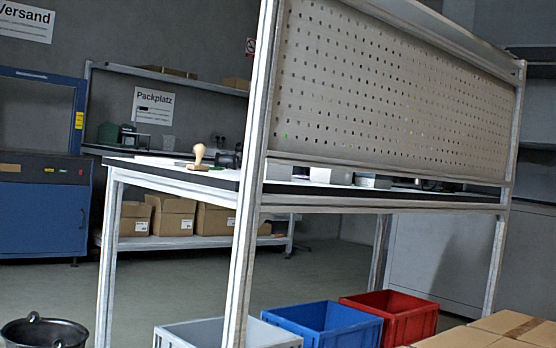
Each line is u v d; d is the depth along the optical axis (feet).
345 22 4.780
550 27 11.405
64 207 12.019
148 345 8.315
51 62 13.359
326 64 4.671
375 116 5.264
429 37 5.617
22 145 13.121
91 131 14.412
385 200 5.419
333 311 7.634
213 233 15.466
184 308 10.507
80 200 12.278
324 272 15.526
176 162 5.448
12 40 12.566
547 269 10.469
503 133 7.507
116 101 14.819
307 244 20.212
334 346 6.459
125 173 5.431
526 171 17.031
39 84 13.220
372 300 8.524
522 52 10.991
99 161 14.695
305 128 4.586
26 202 11.374
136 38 14.978
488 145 7.186
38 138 13.394
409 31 5.442
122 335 8.581
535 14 11.654
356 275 15.603
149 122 15.635
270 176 4.886
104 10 14.172
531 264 10.714
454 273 11.949
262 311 6.832
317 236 21.606
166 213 15.304
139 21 14.965
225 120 17.618
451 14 13.197
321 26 4.567
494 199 7.648
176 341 5.437
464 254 11.801
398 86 5.482
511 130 7.691
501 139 7.480
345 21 4.778
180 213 15.466
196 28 16.349
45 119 13.460
